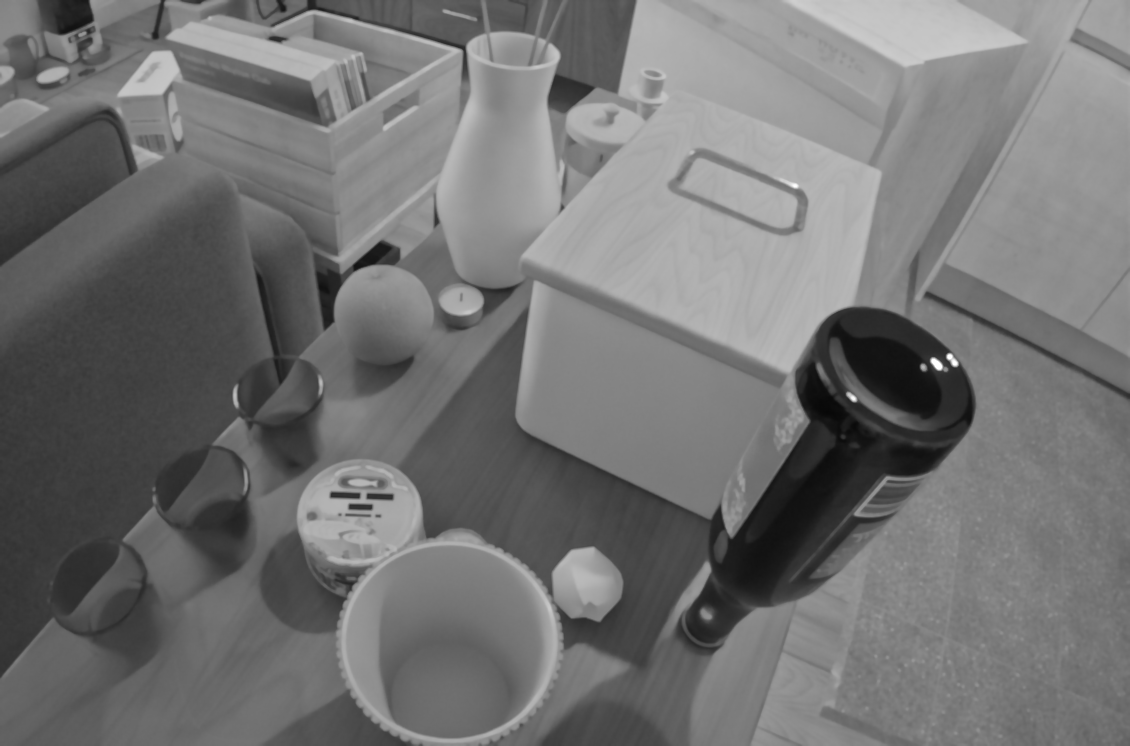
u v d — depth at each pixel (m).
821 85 1.100
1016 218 1.692
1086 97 1.404
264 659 0.386
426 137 1.197
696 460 0.455
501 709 0.386
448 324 0.586
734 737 0.393
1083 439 1.721
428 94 1.136
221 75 0.957
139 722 0.346
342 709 0.375
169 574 0.409
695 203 0.465
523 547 0.463
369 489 0.424
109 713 0.345
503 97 0.486
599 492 0.499
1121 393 1.887
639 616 0.440
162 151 1.241
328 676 0.386
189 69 0.981
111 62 2.395
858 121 1.092
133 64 2.398
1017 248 1.743
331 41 1.258
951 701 1.190
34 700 0.338
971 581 1.377
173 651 0.378
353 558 0.392
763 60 1.188
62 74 2.296
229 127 1.023
